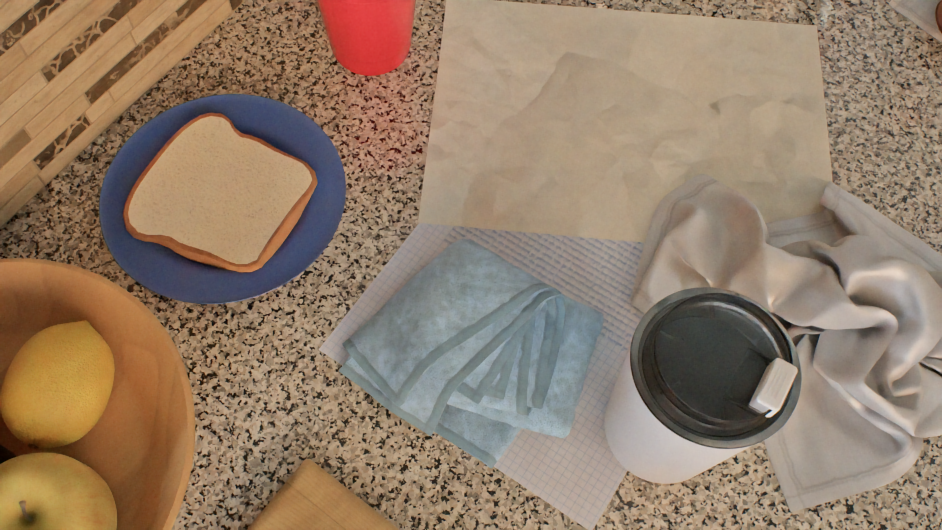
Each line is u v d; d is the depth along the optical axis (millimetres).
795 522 547
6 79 558
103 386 519
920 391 562
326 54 698
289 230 615
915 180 654
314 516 530
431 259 622
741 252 605
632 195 645
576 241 629
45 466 468
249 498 550
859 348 573
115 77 641
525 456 563
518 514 547
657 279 606
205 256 600
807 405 576
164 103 676
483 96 682
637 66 695
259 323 600
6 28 537
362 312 604
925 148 666
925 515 550
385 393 563
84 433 516
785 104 681
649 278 606
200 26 690
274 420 571
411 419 563
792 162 659
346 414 573
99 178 647
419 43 704
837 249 575
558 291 573
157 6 637
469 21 713
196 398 577
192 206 617
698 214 619
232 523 543
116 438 539
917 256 625
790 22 717
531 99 681
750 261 587
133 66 651
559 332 575
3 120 575
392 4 615
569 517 547
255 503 549
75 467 478
